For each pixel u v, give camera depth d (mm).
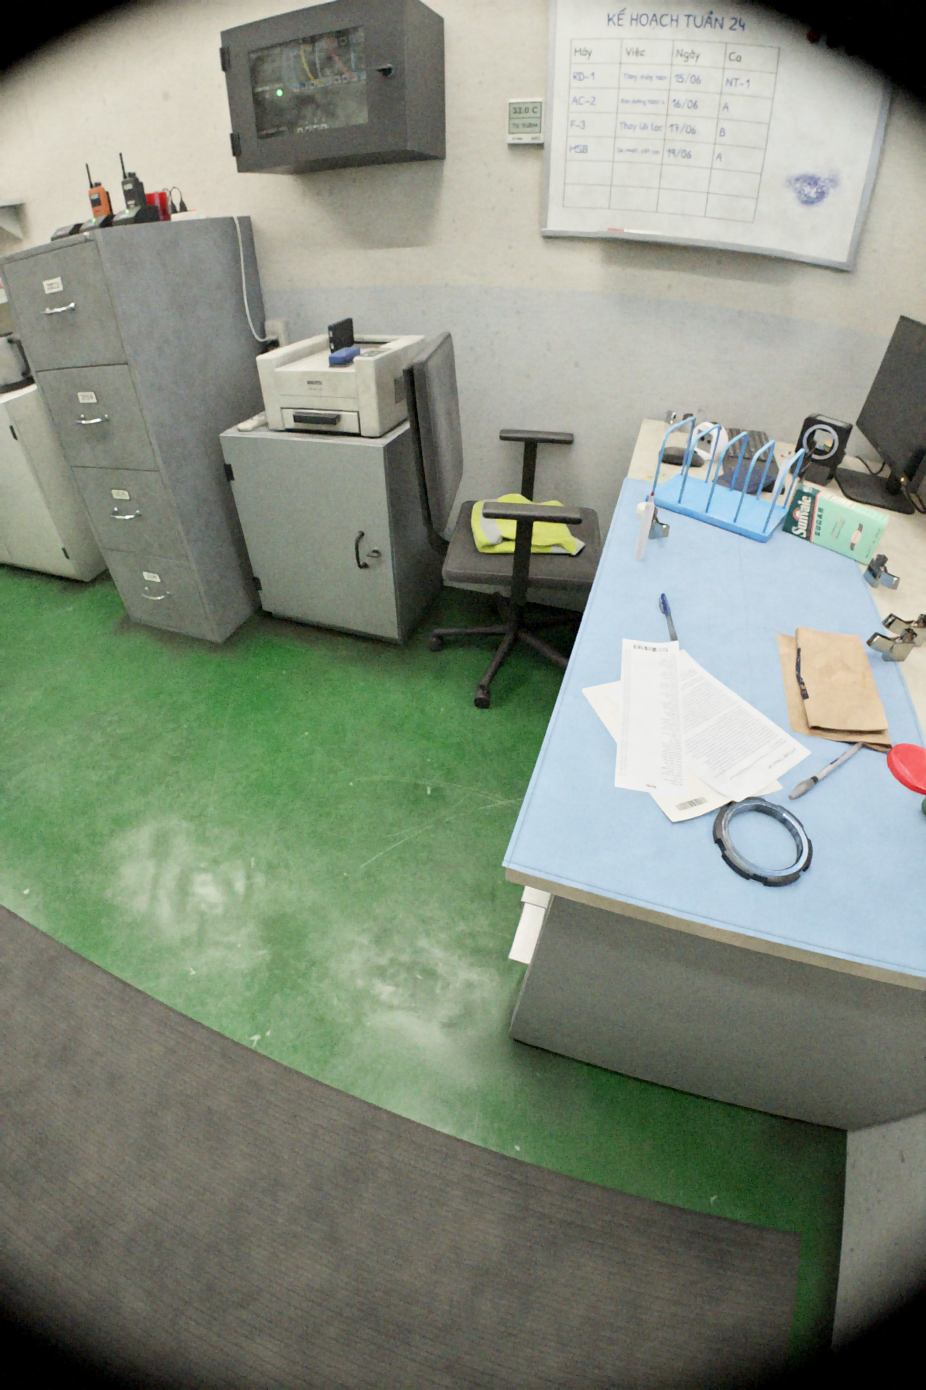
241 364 1676
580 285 1356
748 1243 733
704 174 1065
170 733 1656
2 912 1204
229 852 1355
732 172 1039
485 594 2171
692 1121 900
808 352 1254
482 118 1139
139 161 1432
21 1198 771
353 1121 921
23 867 1306
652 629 767
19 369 1850
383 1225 793
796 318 1212
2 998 1051
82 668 1898
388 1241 774
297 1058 1008
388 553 1654
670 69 929
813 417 1114
